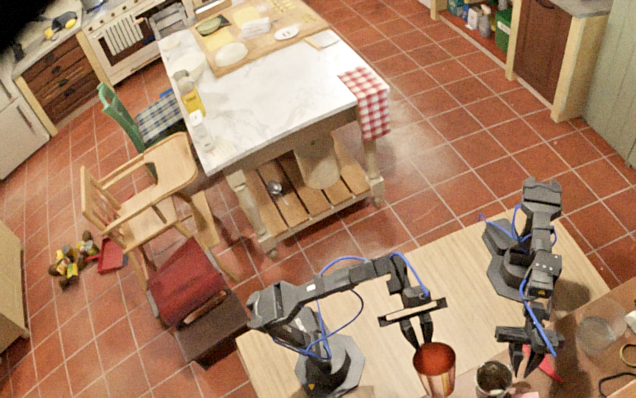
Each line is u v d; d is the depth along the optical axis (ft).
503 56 9.663
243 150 5.653
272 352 5.144
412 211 8.663
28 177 9.280
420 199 8.746
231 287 8.202
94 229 8.632
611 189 8.951
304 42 6.376
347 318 5.263
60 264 8.112
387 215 8.632
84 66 8.563
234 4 6.947
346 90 5.973
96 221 5.478
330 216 8.618
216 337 7.197
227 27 6.541
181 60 5.947
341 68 6.132
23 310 8.090
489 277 5.395
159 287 6.651
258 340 5.179
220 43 6.370
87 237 8.357
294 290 3.694
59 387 7.625
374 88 5.972
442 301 3.697
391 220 8.601
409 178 8.887
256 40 6.342
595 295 5.402
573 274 5.468
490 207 8.724
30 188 9.143
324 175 7.739
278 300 3.748
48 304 8.123
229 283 8.224
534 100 9.634
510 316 5.303
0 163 8.688
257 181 8.109
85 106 9.844
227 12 6.734
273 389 5.032
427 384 3.605
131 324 7.998
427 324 3.660
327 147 7.328
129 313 8.060
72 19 7.129
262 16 6.600
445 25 10.507
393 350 5.172
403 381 5.082
